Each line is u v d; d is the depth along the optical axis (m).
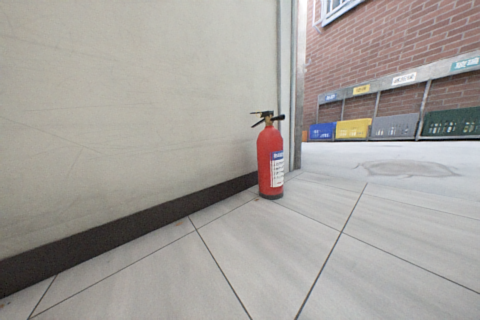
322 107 2.618
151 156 0.369
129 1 0.298
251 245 0.315
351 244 0.294
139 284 0.250
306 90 2.782
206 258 0.292
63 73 0.255
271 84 0.648
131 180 0.348
